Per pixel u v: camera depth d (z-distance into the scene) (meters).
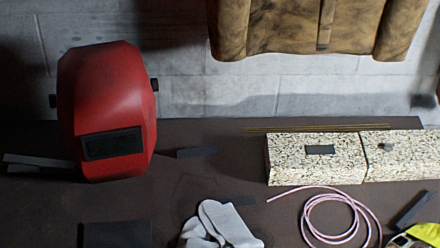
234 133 1.398
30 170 1.274
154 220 1.202
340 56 1.379
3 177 1.263
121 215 1.206
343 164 1.255
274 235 1.187
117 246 1.143
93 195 1.241
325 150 1.281
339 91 1.468
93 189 1.253
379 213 1.237
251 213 1.226
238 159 1.337
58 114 1.129
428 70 1.429
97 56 1.125
